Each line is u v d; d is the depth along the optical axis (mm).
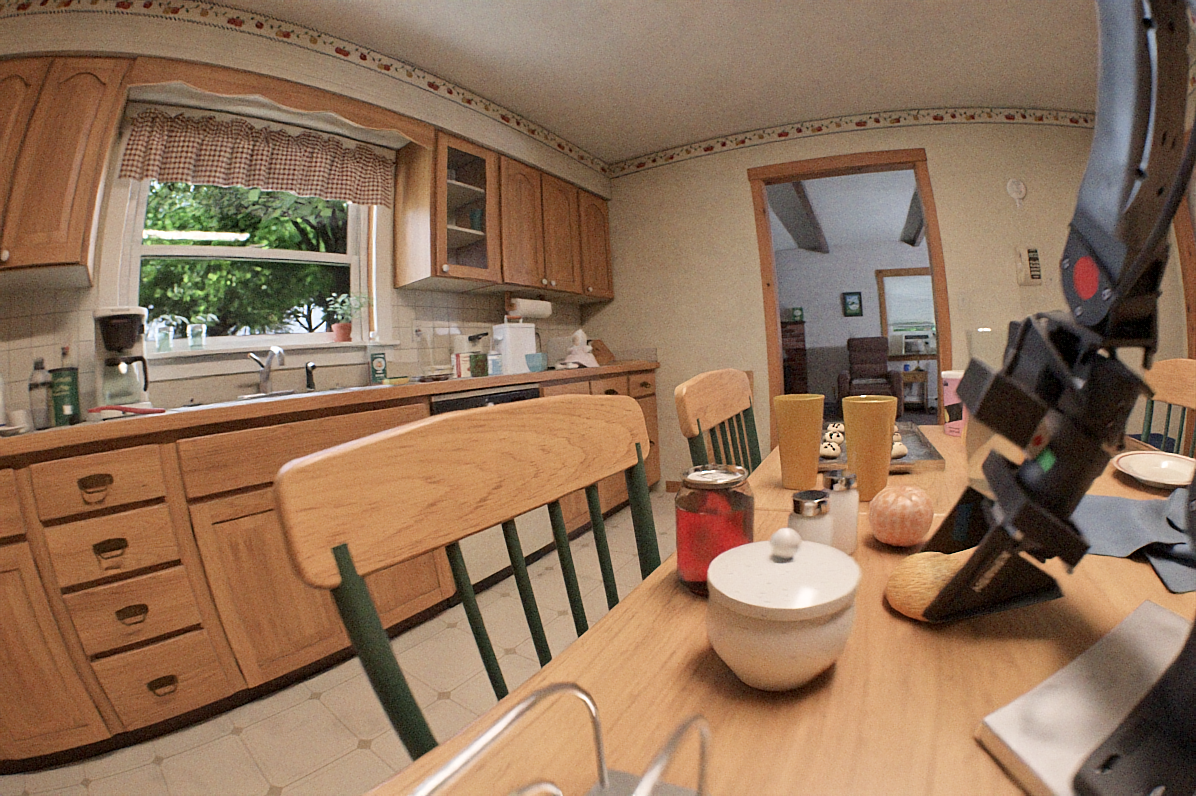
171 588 742
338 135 1702
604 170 3111
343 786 705
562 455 404
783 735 182
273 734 814
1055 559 260
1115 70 79
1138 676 89
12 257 417
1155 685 69
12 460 381
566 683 140
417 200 1920
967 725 144
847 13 1339
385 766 807
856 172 2374
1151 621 115
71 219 595
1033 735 106
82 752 331
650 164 3002
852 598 207
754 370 2804
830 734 175
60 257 585
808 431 581
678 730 105
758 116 2435
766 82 2031
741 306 2802
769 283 2677
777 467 735
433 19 1378
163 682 642
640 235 3110
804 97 2147
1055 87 1285
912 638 235
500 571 1940
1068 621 180
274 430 1066
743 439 886
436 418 304
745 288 2774
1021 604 190
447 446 306
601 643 293
